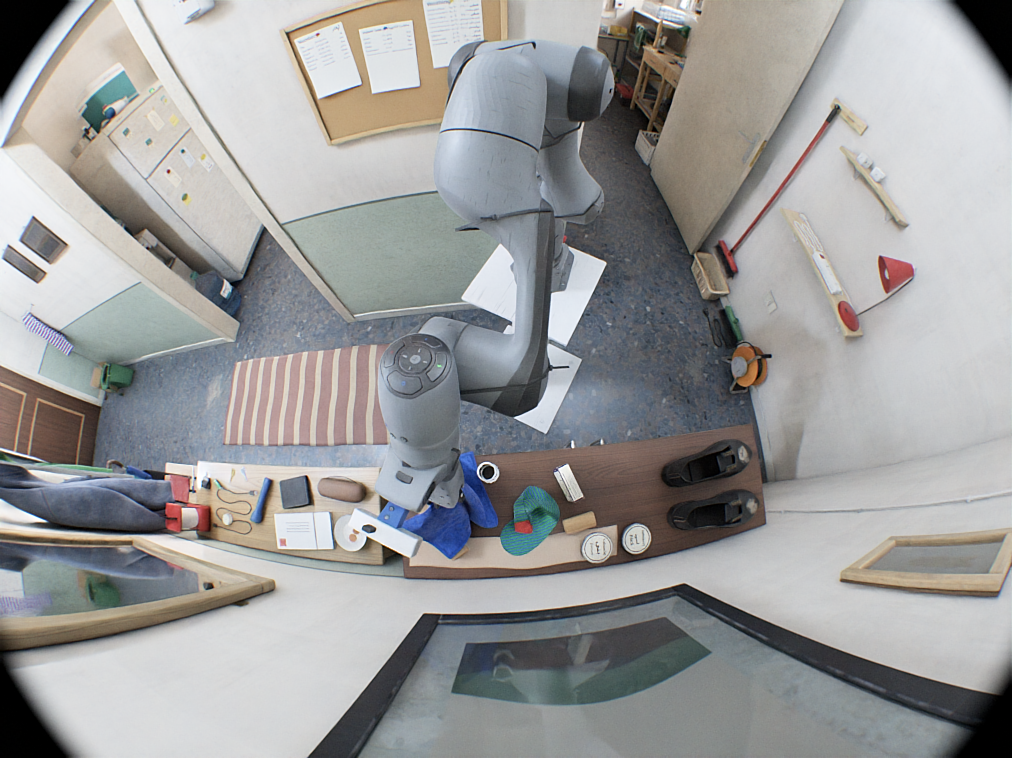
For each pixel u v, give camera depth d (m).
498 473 0.742
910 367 0.648
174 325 1.539
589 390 1.769
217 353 1.874
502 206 0.277
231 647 0.218
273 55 0.449
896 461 0.704
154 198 1.059
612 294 1.979
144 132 0.746
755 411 1.704
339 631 0.343
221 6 0.237
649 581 0.512
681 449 0.754
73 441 1.281
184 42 0.265
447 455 0.365
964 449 0.376
